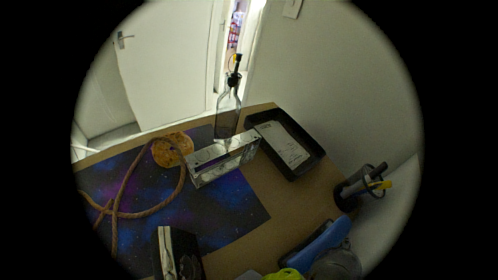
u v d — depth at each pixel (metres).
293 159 0.319
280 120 0.406
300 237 0.213
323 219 0.241
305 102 0.473
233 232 0.202
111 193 0.179
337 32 0.271
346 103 0.345
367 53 0.234
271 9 0.402
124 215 0.161
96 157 0.208
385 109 0.250
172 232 0.122
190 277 0.106
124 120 1.270
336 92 0.360
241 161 0.292
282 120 0.405
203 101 1.599
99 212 0.149
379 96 0.253
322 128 0.448
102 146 1.061
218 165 0.275
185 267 0.109
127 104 1.173
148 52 0.801
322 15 0.276
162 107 1.275
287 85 0.512
